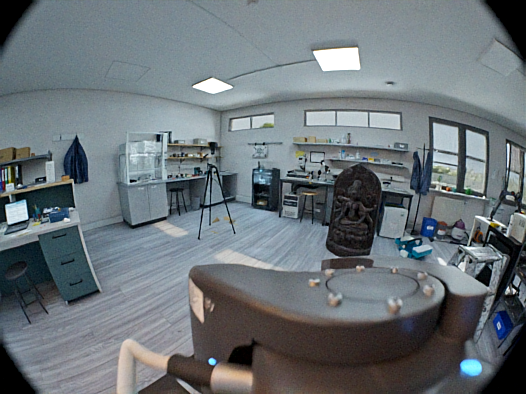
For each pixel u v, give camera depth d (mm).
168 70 2162
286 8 1032
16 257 504
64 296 744
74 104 1736
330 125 3540
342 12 942
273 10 1075
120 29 925
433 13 406
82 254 977
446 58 844
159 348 789
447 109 1968
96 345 586
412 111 2463
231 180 5062
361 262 82
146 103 3040
